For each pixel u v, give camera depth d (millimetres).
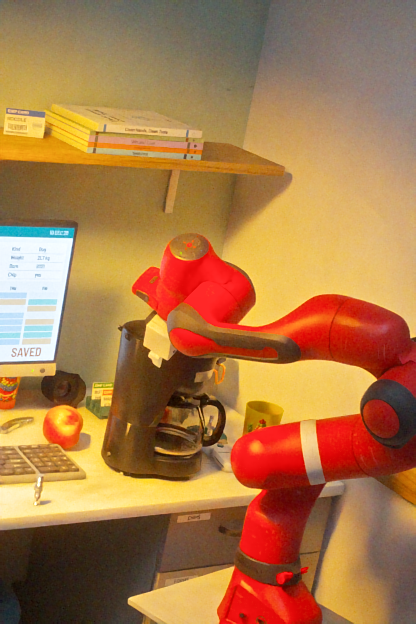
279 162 3259
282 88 3247
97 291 3276
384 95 2971
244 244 3369
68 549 3175
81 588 3130
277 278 3269
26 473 2761
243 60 3290
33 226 2920
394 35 2944
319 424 2497
